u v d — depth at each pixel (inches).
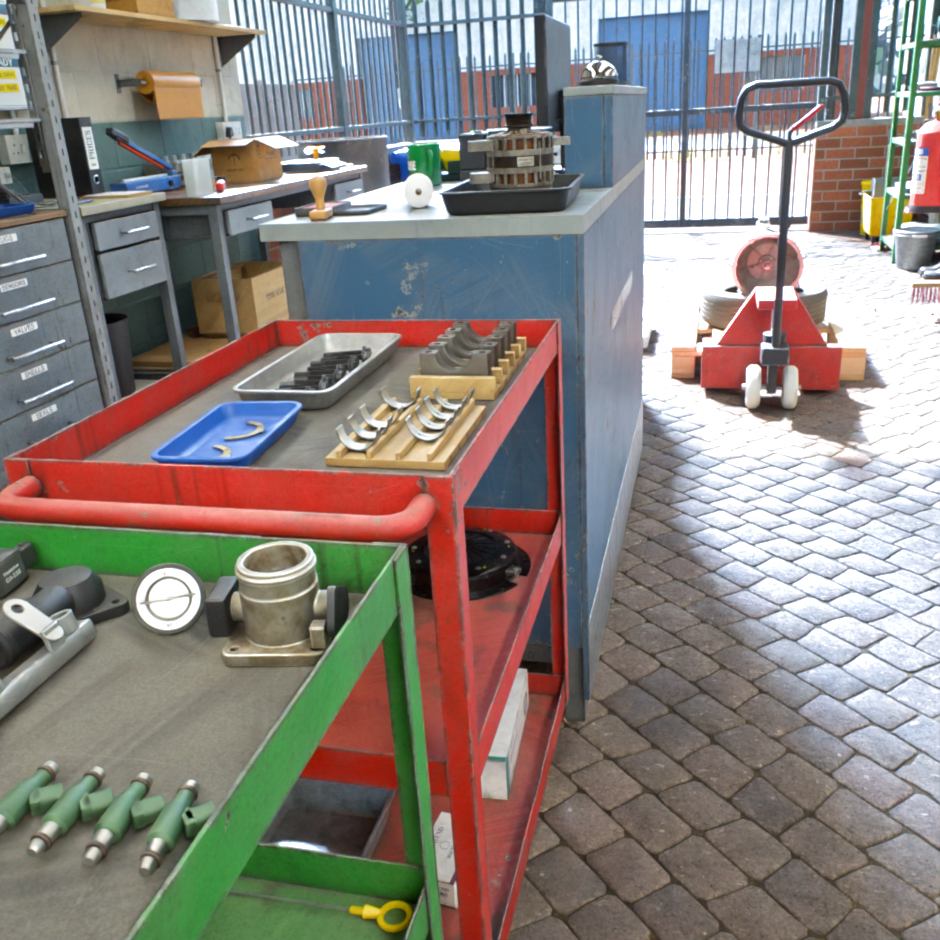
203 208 143.89
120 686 25.58
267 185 159.84
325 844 55.18
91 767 22.40
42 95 115.60
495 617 53.30
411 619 29.56
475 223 60.17
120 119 164.42
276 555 27.39
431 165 84.66
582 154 74.57
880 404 141.28
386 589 27.43
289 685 25.16
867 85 293.65
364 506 35.35
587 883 58.10
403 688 30.91
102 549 31.65
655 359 172.74
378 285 63.36
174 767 22.22
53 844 20.05
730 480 116.99
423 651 50.39
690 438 132.20
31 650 27.63
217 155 168.40
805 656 79.90
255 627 26.16
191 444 43.49
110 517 34.89
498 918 49.60
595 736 71.45
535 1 309.89
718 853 59.77
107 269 129.14
